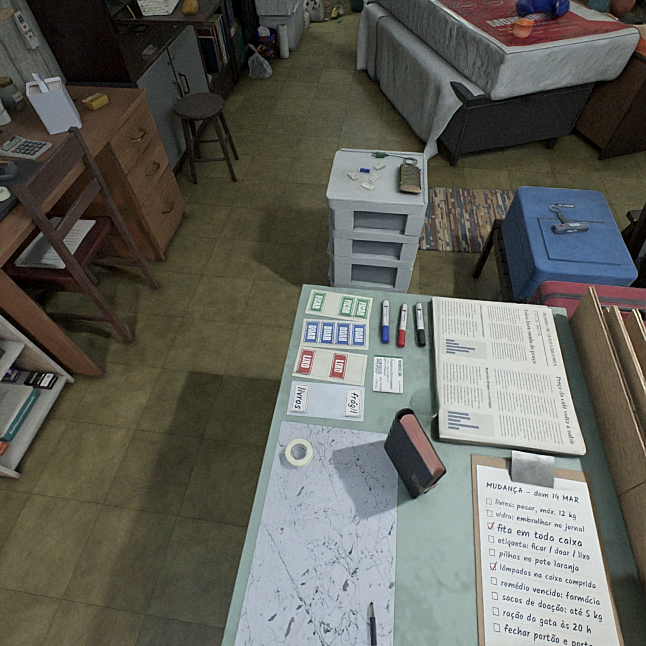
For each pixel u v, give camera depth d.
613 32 2.253
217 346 1.909
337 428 0.849
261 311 2.029
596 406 0.851
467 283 2.111
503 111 2.441
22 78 1.891
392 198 1.471
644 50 2.366
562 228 1.458
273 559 0.709
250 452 1.605
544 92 2.400
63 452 1.621
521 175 2.665
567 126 2.662
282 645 0.638
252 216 2.473
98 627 1.281
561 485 0.769
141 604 1.315
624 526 0.729
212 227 2.420
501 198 2.520
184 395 1.760
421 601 0.669
